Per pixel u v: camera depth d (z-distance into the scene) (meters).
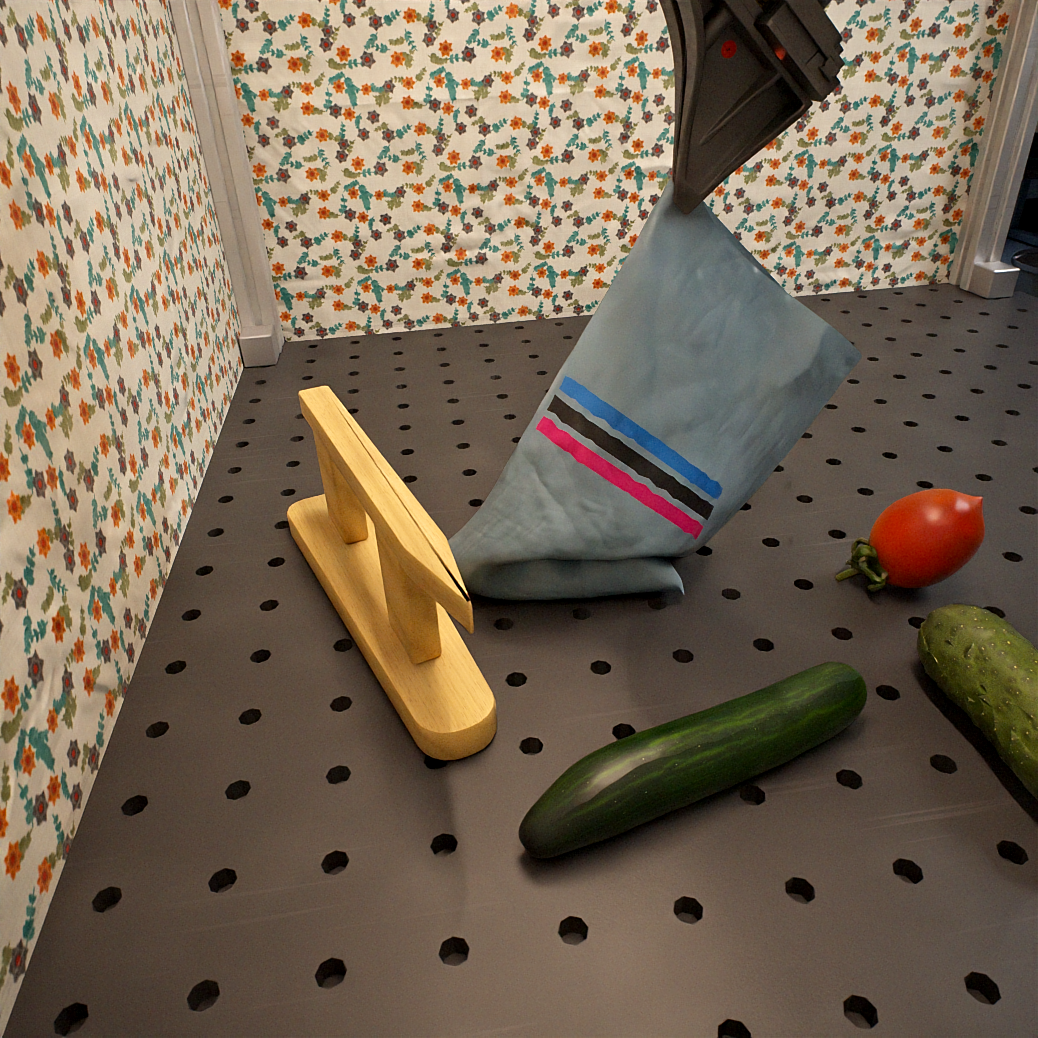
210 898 0.360
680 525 0.496
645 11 0.873
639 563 0.511
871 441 0.708
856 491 0.637
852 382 0.828
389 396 0.836
